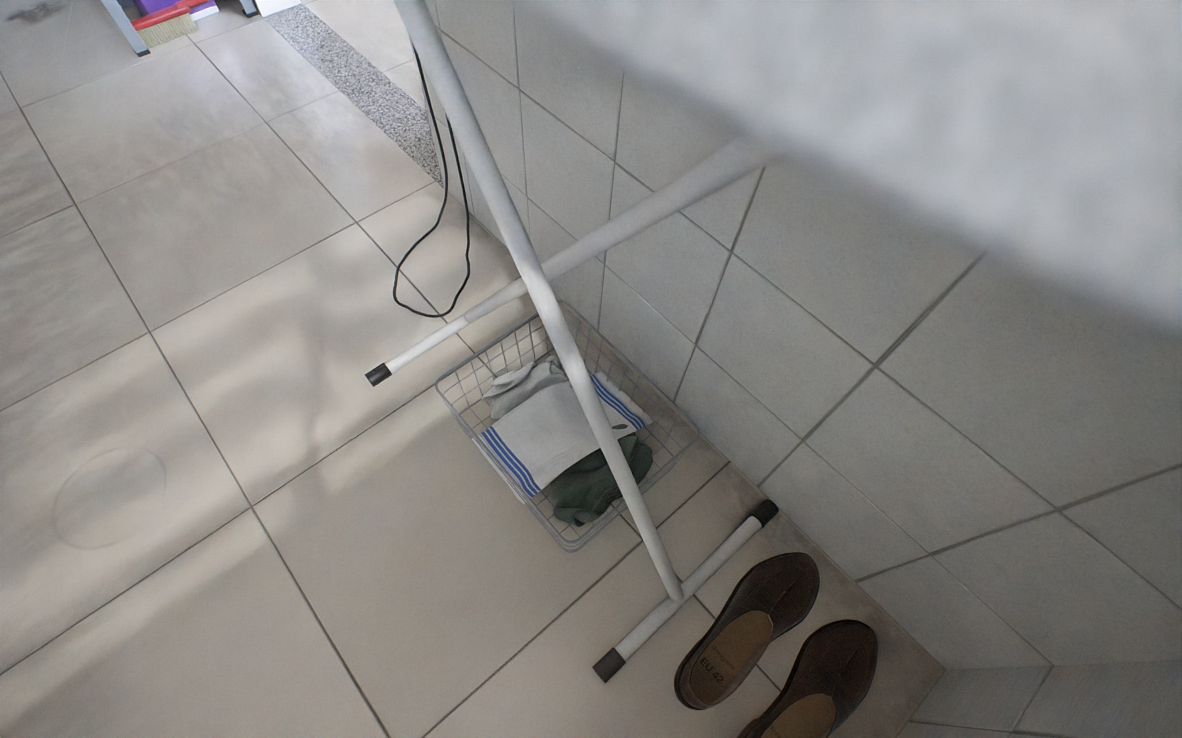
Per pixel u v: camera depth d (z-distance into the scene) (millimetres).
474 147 466
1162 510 427
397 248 1171
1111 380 403
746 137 63
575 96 700
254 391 1000
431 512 900
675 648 808
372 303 1100
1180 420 382
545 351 1053
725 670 771
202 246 1166
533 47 707
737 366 770
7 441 944
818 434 716
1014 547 566
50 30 1552
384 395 1001
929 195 53
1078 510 484
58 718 750
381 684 779
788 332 649
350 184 1264
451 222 1210
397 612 825
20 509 888
